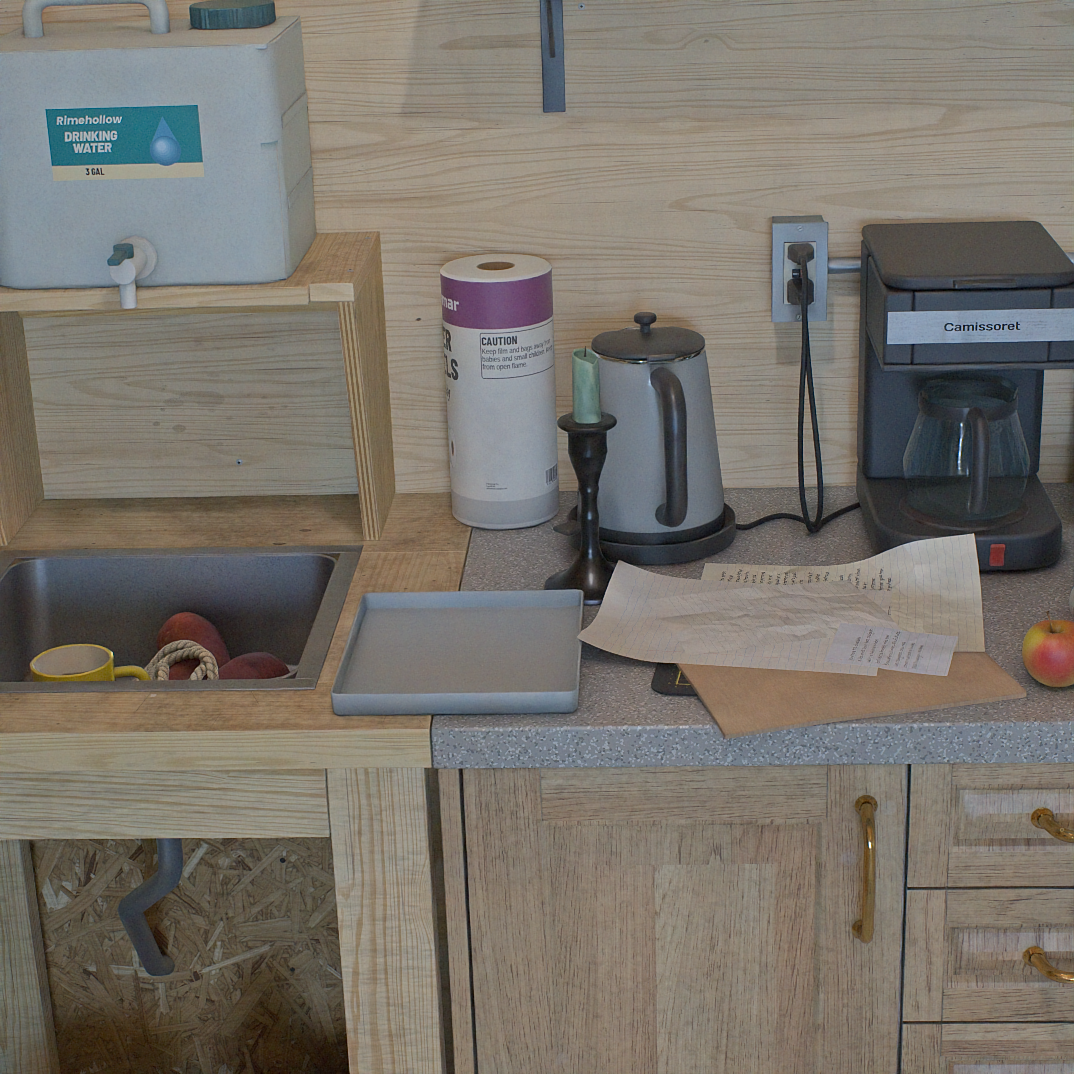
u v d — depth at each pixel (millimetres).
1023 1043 1972
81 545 2296
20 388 2358
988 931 1940
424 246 2321
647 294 2329
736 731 1807
